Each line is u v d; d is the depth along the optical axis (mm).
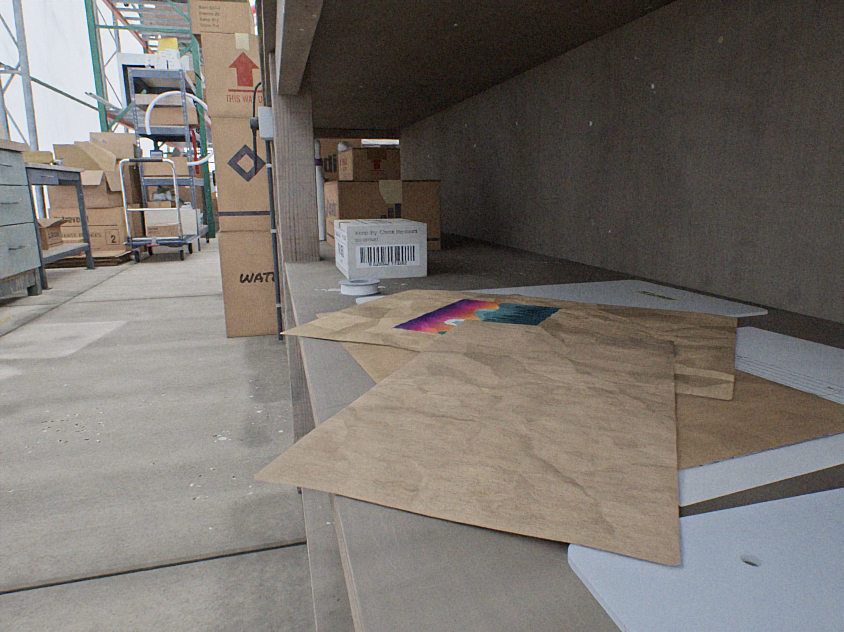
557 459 266
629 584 181
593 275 839
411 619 171
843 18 514
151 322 2660
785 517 217
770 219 603
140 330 2508
